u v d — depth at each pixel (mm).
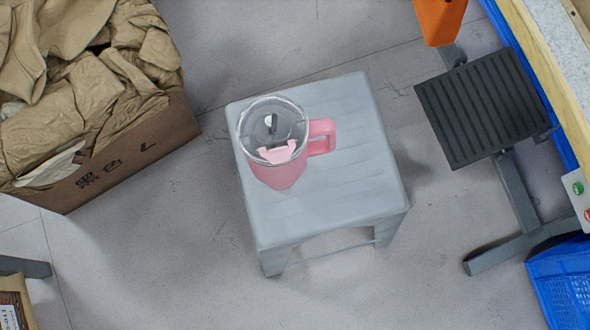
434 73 1392
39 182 924
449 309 1232
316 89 895
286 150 608
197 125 1295
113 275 1251
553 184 1313
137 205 1297
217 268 1258
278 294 1243
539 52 585
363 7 1443
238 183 1313
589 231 625
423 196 1305
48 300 1231
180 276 1252
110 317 1223
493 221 1288
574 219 1092
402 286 1248
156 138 1181
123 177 1284
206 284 1248
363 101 890
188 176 1317
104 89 868
